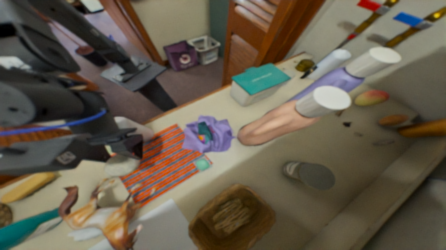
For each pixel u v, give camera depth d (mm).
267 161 388
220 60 1830
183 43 1546
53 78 144
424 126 373
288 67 563
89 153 223
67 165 135
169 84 1623
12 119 109
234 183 360
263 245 304
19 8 143
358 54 483
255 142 317
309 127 439
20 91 104
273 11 433
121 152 207
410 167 346
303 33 527
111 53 409
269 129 225
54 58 156
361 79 255
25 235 249
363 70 233
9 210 322
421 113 467
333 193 354
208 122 384
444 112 426
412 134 400
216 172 372
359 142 419
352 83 259
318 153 401
